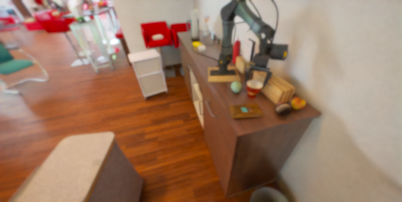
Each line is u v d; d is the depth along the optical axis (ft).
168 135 5.698
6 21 15.706
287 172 3.443
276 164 3.226
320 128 2.406
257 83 2.620
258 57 2.103
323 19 2.035
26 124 6.467
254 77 2.911
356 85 1.821
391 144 1.621
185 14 8.783
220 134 2.955
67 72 10.564
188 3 8.486
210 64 3.859
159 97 7.718
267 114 2.301
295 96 2.640
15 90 8.038
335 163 2.279
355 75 1.811
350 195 2.157
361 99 1.801
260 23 2.192
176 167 4.668
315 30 2.170
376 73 1.623
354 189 2.086
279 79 2.603
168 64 10.381
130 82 9.087
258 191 3.433
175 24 8.770
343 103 2.002
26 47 15.990
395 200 1.682
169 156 4.983
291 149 2.936
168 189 4.165
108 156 2.802
